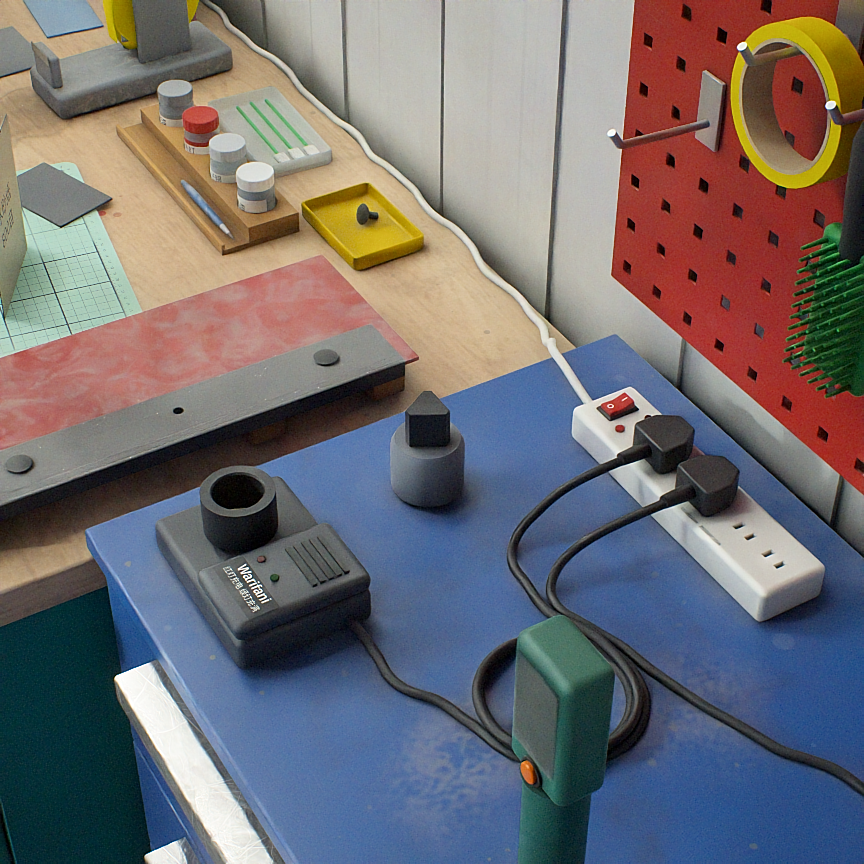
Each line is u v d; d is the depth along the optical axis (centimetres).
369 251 160.4
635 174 127.8
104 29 193.9
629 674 112.8
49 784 144.2
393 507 127.0
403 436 125.7
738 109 106.8
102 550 123.5
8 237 152.7
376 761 109.1
